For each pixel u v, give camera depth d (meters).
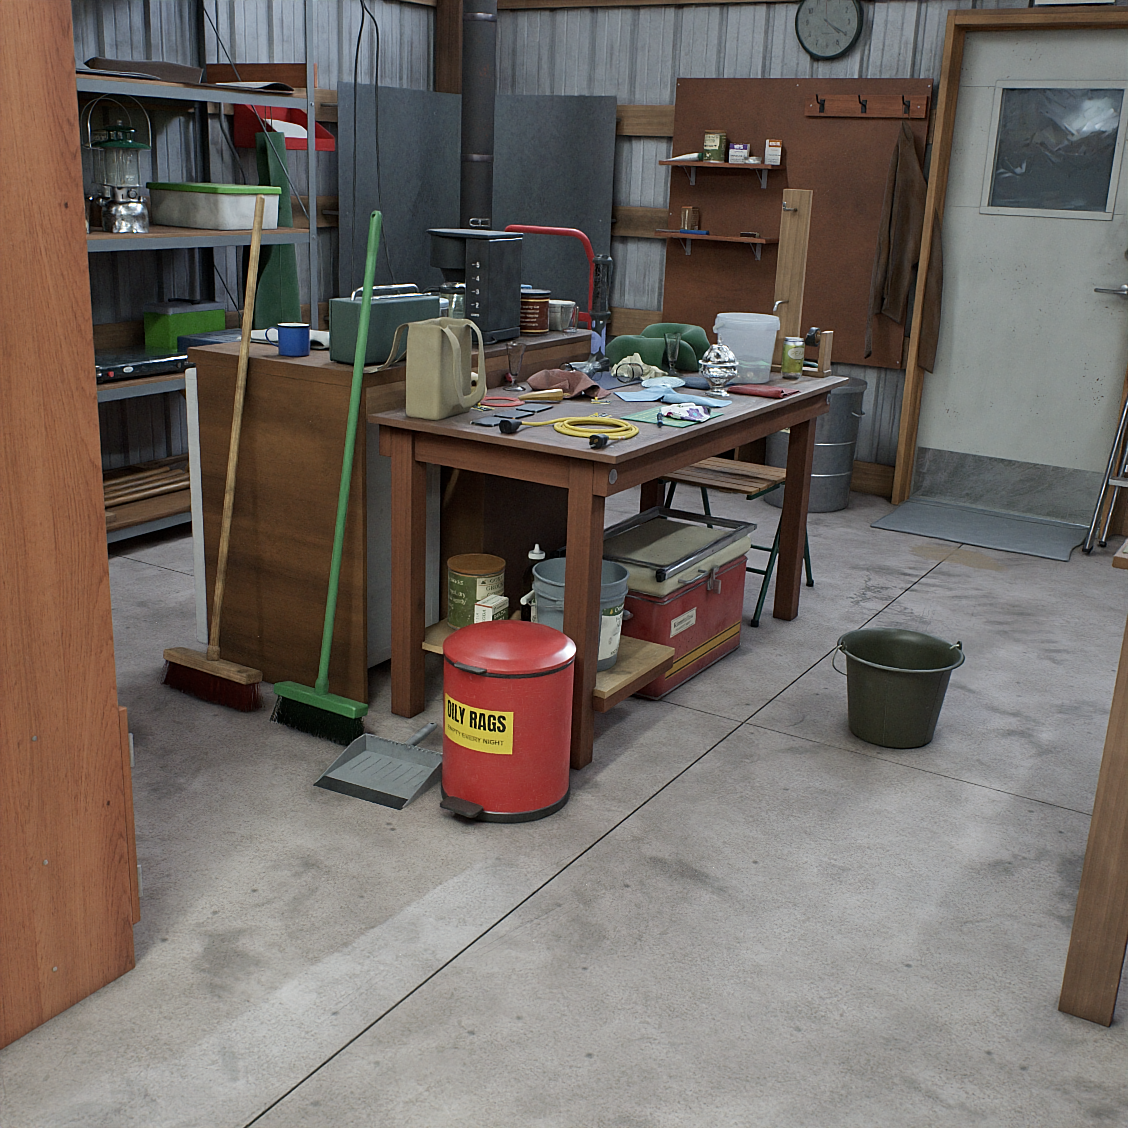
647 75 6.173
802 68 5.782
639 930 2.512
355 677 3.428
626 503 5.685
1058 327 5.448
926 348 5.650
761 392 3.677
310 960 2.377
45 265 1.909
